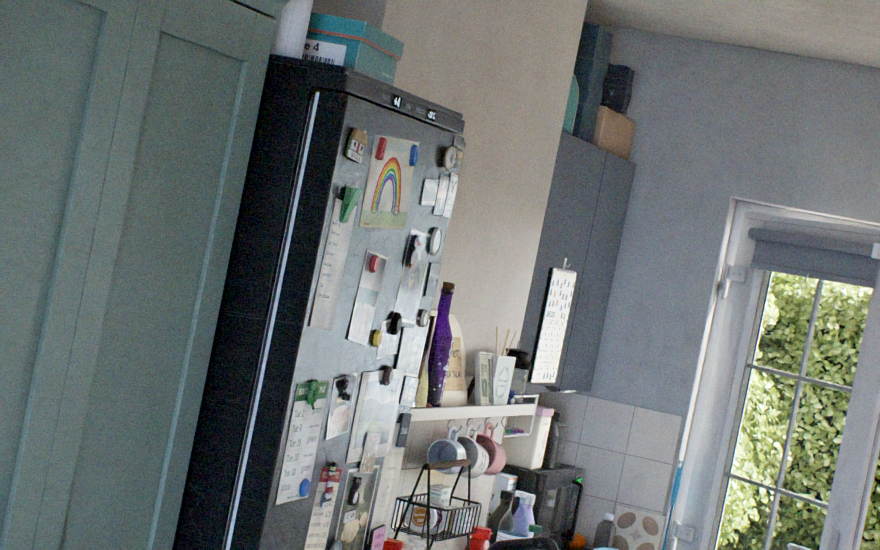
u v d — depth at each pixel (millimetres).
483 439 5350
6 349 2616
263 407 3206
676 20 6280
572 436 6714
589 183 6166
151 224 2926
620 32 6722
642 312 6665
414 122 3481
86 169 2702
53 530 2812
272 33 3165
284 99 3214
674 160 6650
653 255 6660
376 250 3430
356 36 3465
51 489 2784
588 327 6495
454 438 5063
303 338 3203
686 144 6640
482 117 4994
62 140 2645
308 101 3209
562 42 5505
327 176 3187
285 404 3194
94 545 2956
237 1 3035
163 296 3007
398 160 3443
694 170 6629
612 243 6574
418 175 3551
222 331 3232
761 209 6647
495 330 5445
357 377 3464
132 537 3068
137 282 2921
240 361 3220
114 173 2776
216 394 3231
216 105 3049
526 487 6127
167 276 3007
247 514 3207
